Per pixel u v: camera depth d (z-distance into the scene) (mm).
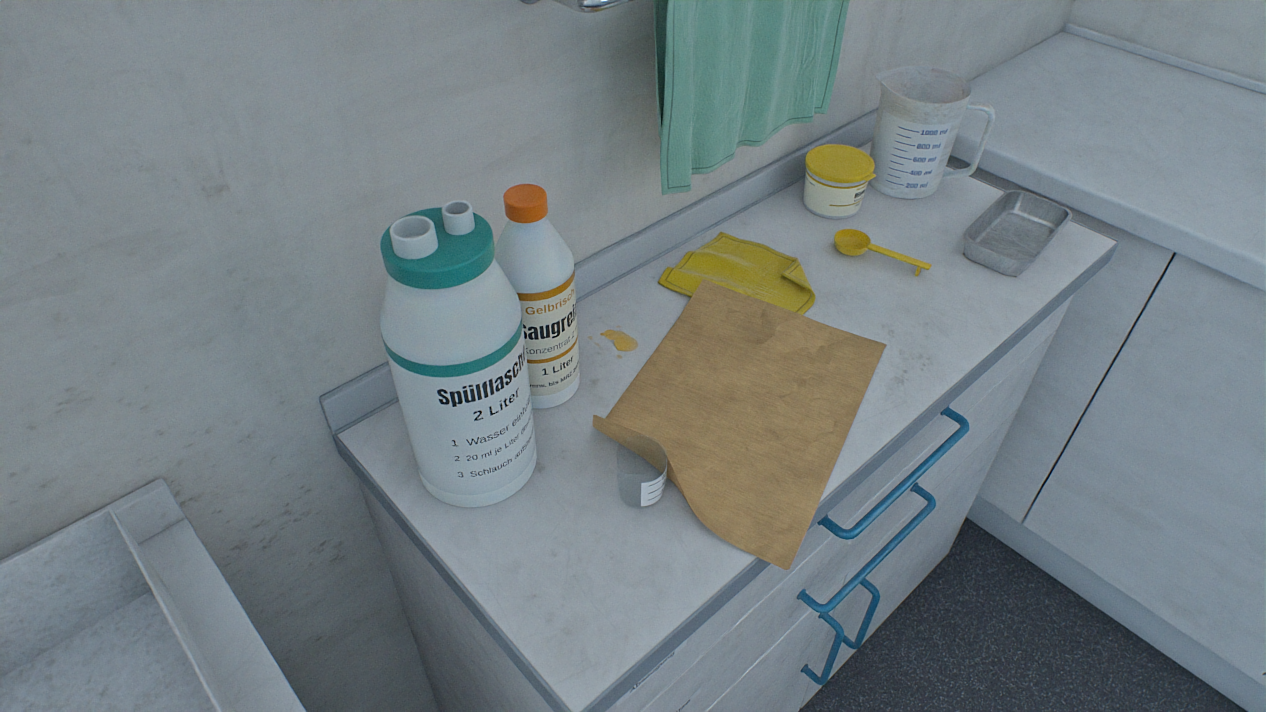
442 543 742
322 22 625
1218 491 1285
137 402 682
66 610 654
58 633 660
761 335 947
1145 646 1591
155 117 579
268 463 813
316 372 795
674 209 1057
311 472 859
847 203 1113
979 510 1771
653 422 851
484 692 928
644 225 1031
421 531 752
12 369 601
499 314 650
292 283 725
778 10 835
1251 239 1109
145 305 644
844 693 1517
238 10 580
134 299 636
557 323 792
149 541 741
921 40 1270
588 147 891
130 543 612
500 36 741
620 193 967
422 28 684
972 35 1379
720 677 931
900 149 1123
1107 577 1523
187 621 684
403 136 725
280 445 811
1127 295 1250
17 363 601
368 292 788
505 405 701
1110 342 1305
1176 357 1237
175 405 708
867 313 986
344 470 891
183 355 689
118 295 626
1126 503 1419
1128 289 1244
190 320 677
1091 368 1351
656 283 1024
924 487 1154
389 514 800
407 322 630
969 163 1324
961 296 1012
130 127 572
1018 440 1531
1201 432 1262
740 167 1110
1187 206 1167
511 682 792
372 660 1116
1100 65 1516
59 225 573
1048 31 1592
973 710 1497
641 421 852
